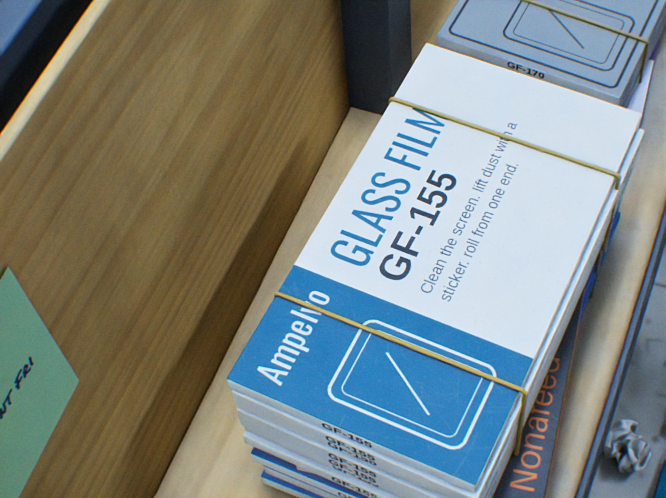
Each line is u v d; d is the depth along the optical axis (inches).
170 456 19.68
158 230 16.69
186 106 16.39
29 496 15.12
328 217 17.74
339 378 16.25
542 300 16.72
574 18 22.74
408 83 19.08
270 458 18.12
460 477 15.35
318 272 17.22
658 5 22.81
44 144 13.09
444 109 18.74
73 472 16.22
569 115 18.52
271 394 16.18
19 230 13.10
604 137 18.24
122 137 14.84
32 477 15.06
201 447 19.83
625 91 21.89
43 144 13.07
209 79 16.87
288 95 20.17
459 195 17.81
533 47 22.38
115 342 16.37
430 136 18.46
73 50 13.13
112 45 13.91
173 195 16.84
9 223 12.86
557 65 22.10
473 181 17.93
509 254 17.18
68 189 13.91
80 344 15.35
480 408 15.87
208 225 18.42
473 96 18.85
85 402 15.98
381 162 18.24
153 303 17.25
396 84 23.03
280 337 16.67
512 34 22.60
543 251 17.17
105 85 14.04
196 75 16.41
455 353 16.35
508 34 22.60
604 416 19.49
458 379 16.13
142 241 16.29
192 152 17.04
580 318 19.94
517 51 22.35
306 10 19.80
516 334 16.45
